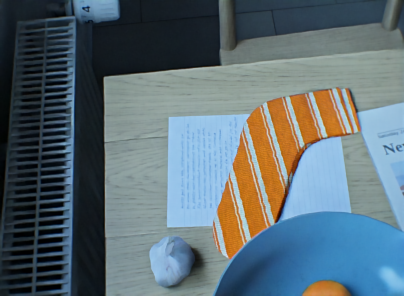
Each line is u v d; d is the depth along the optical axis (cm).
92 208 102.5
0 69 102.3
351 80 93.6
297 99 91.5
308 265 77.8
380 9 195.5
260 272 76.5
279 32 193.0
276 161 86.7
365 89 92.7
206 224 83.4
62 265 82.3
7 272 82.1
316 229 75.8
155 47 192.4
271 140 88.3
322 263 77.8
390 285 75.9
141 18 198.5
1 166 94.6
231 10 125.1
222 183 86.2
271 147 87.8
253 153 87.5
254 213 83.0
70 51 98.9
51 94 95.1
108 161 88.8
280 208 83.3
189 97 93.5
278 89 93.4
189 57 189.9
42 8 136.1
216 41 192.5
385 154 86.4
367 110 90.9
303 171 86.5
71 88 96.0
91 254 97.1
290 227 74.7
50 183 87.6
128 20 198.3
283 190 84.5
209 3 200.1
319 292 73.0
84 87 107.2
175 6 200.1
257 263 75.7
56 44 107.2
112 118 92.3
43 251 88.6
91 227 100.6
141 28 196.4
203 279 79.8
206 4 199.9
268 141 88.3
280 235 75.0
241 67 95.7
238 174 86.0
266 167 86.3
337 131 88.5
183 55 190.4
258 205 83.6
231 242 81.2
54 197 91.4
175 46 192.3
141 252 81.9
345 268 77.5
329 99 91.3
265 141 88.3
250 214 83.0
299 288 77.3
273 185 84.9
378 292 76.2
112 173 87.8
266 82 94.1
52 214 90.3
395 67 94.4
